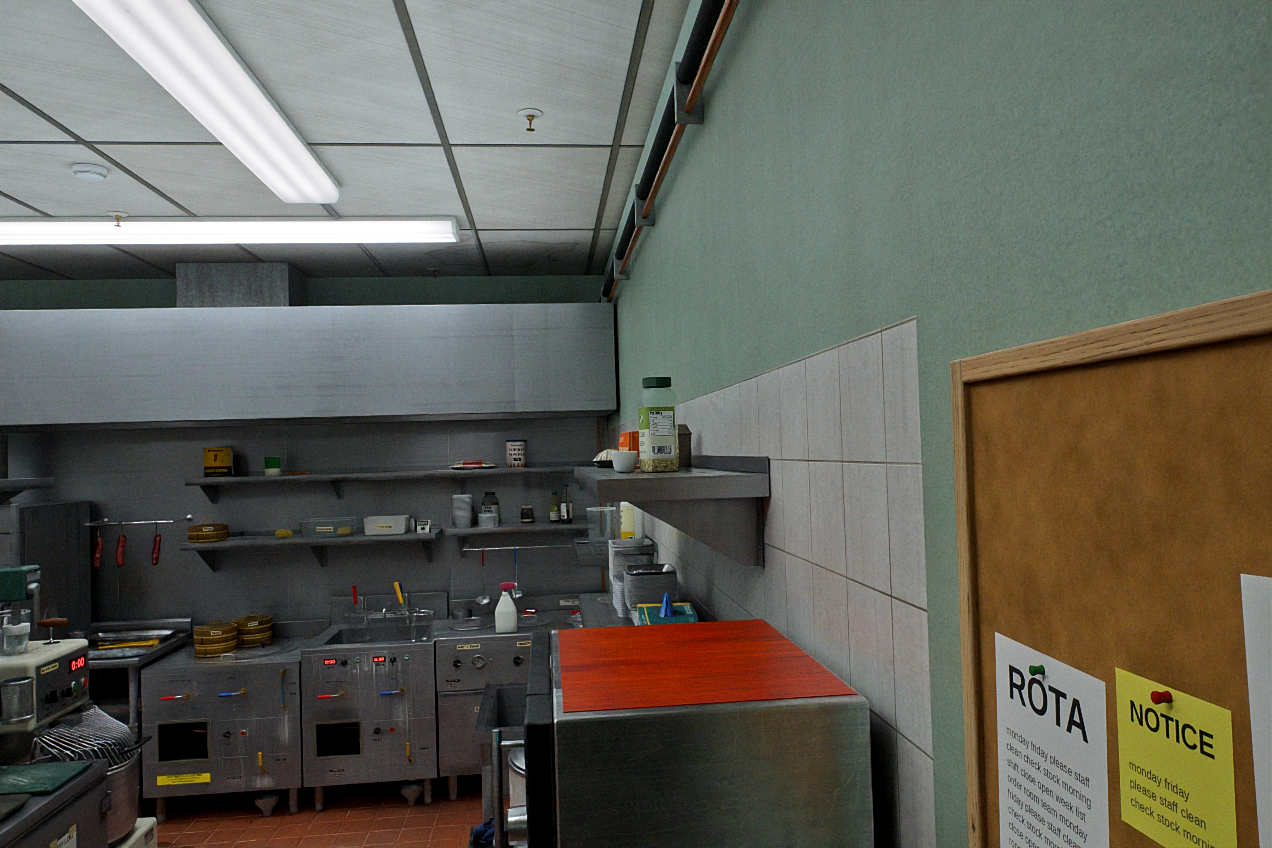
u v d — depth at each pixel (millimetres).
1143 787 563
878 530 1047
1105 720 600
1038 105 688
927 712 924
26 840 2428
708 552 2174
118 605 5251
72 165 3277
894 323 982
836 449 1191
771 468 1539
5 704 2647
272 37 2335
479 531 5139
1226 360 486
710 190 2018
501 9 2222
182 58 2276
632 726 967
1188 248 533
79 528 5065
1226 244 503
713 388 2049
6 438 4977
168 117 2849
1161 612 543
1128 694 575
